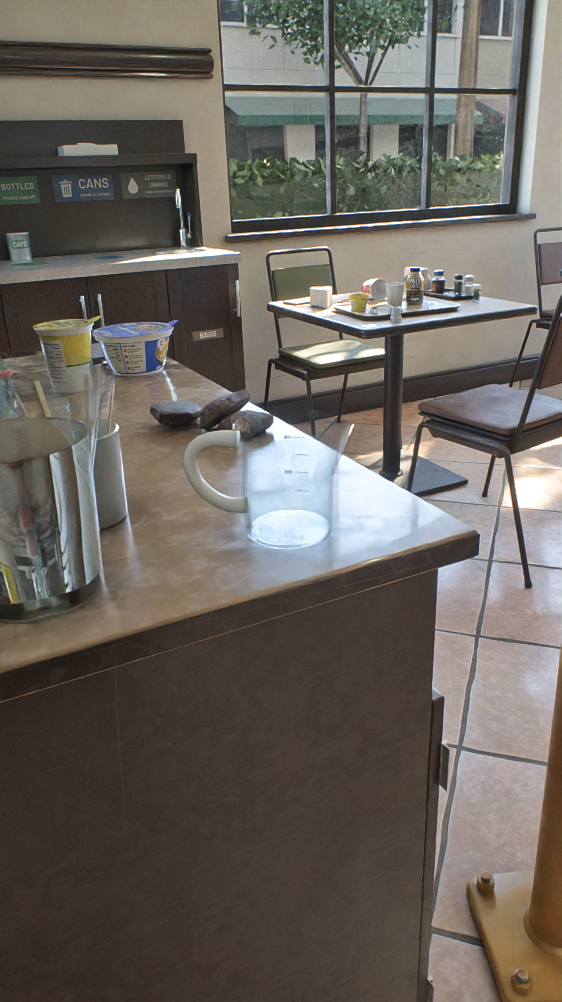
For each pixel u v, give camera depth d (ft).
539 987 3.647
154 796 2.088
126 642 1.822
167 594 1.974
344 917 2.693
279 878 2.454
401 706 2.437
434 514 2.374
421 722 2.512
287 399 12.378
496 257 13.398
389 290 8.853
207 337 9.571
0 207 9.438
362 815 2.539
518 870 4.380
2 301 8.311
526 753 5.258
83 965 2.186
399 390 9.553
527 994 3.618
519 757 5.232
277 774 2.282
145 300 9.048
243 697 2.112
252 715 2.151
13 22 8.921
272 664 2.119
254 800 2.275
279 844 2.396
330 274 11.348
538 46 12.444
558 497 9.342
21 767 1.858
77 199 9.809
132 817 2.078
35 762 1.872
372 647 2.281
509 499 9.344
